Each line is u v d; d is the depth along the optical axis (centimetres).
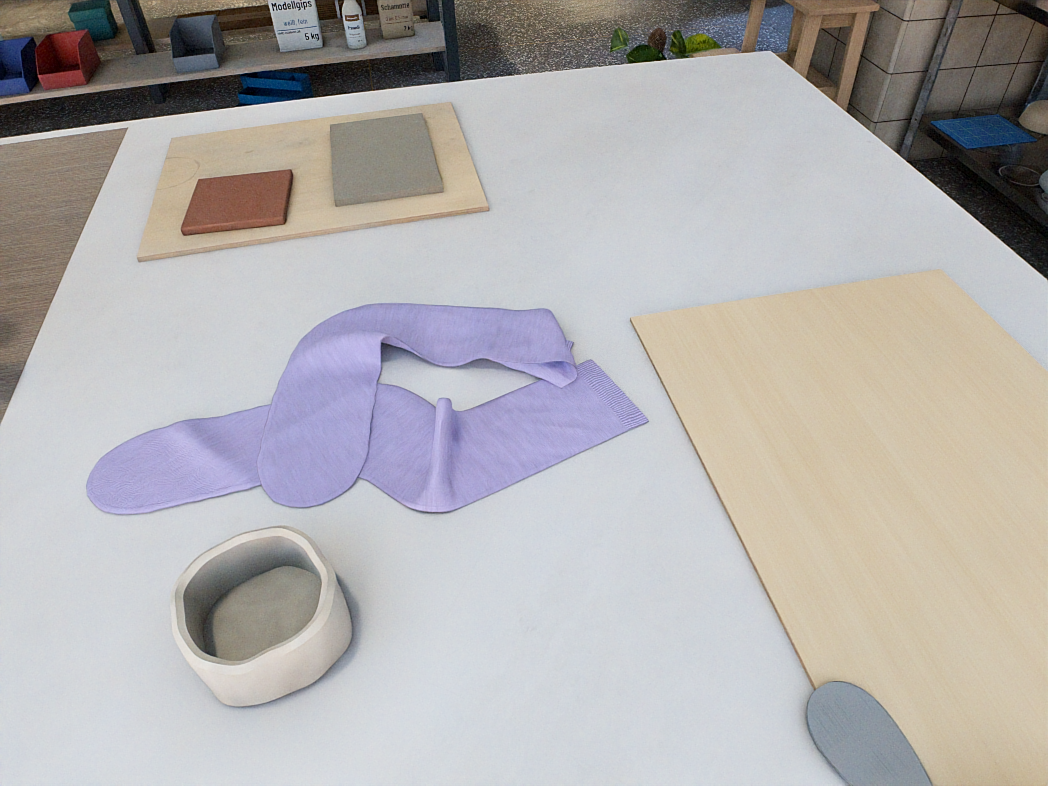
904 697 36.8
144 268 66.8
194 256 67.9
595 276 63.8
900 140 228.5
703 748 35.7
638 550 44.0
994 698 36.5
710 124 84.6
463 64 304.4
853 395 52.2
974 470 47.0
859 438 49.3
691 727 36.5
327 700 38.0
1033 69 219.2
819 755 35.3
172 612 36.9
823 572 42.1
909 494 45.8
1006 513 44.6
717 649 39.4
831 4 205.9
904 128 225.6
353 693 38.2
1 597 42.6
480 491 47.2
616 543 44.4
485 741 36.3
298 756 36.0
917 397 51.9
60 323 61.3
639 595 41.9
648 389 53.7
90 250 69.3
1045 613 39.7
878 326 57.5
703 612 41.0
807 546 43.4
